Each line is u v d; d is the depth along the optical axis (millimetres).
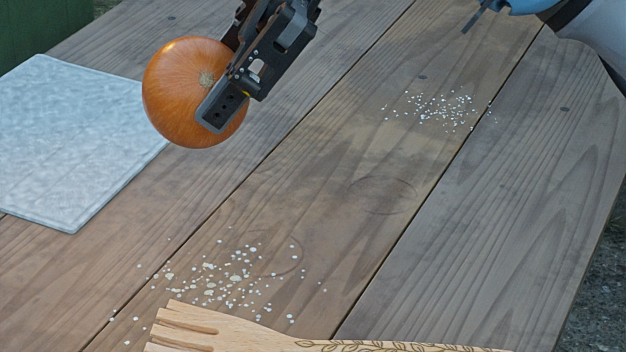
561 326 821
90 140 1027
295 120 1073
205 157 1013
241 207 945
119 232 912
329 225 925
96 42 1210
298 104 1100
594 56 1200
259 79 591
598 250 2182
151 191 964
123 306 835
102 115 1067
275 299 842
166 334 780
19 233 909
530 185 981
